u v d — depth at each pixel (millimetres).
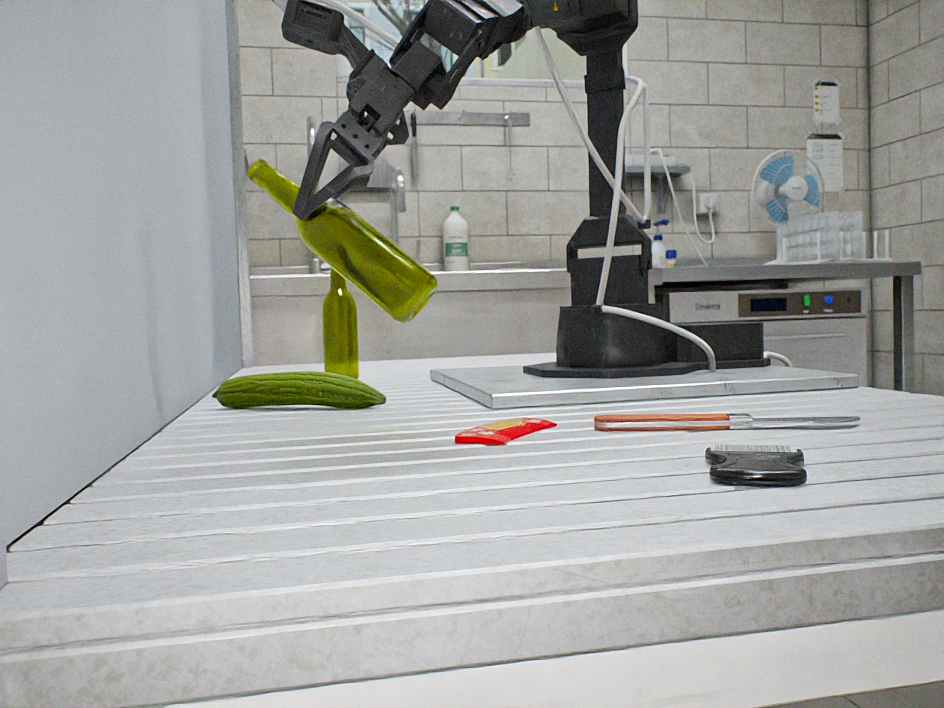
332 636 279
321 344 1974
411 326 2018
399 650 284
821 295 2247
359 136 643
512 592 296
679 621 305
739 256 2906
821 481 421
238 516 384
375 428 667
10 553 334
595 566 302
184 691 270
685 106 2843
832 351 2262
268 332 1946
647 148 943
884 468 442
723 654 320
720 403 755
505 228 2722
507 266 2713
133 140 641
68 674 262
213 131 1239
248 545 334
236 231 1579
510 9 732
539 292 2085
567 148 2758
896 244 2889
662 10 2813
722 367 968
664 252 2724
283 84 2556
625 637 301
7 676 259
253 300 1937
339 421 725
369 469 490
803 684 328
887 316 2949
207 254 1096
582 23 943
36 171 403
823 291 2248
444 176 2673
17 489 359
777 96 2916
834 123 2967
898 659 336
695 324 1005
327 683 281
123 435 565
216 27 1356
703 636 308
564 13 841
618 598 300
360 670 281
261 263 2560
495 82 2698
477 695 301
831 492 391
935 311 2725
